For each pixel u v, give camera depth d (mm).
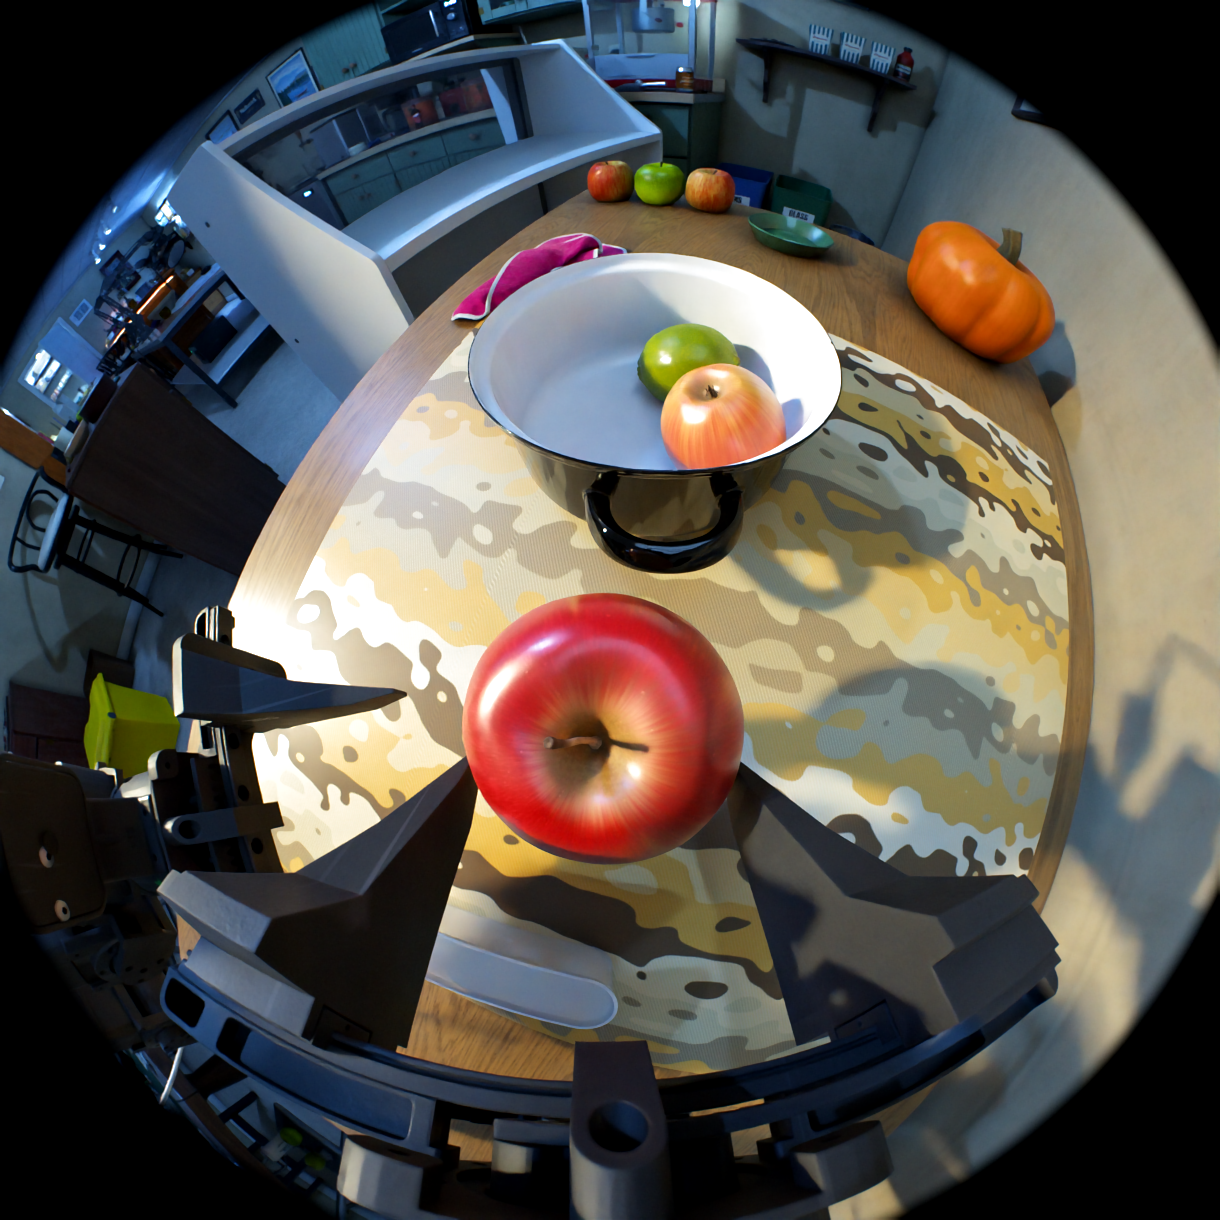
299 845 193
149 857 52
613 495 177
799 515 229
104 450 393
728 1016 154
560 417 257
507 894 184
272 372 1514
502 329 184
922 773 184
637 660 77
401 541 243
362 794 202
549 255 300
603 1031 156
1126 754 130
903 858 171
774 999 154
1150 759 100
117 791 61
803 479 236
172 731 956
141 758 779
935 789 180
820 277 308
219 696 81
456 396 274
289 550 252
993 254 157
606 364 266
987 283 179
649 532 210
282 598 242
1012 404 255
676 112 603
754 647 211
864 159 693
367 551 243
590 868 186
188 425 657
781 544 225
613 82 541
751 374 174
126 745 701
